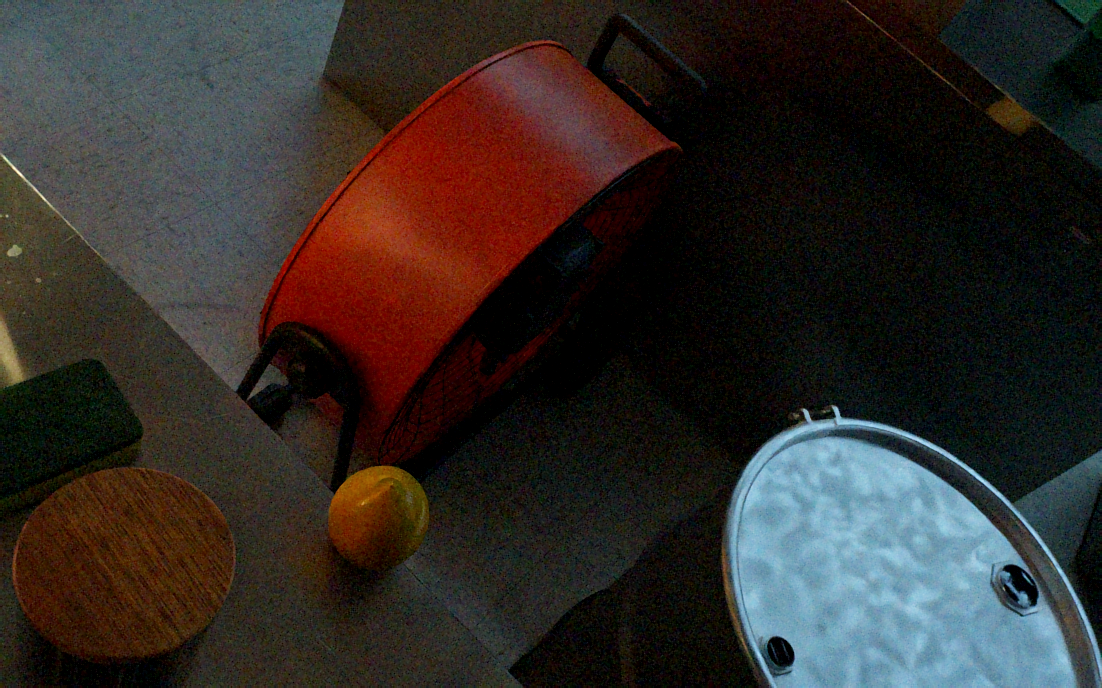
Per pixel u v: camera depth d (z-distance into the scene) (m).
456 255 1.219
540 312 1.443
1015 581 1.172
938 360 1.703
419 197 1.231
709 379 2.027
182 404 0.684
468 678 0.651
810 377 1.877
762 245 1.802
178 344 0.709
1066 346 1.561
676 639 1.077
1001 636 1.114
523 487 1.859
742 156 1.740
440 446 1.796
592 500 1.900
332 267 1.263
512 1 1.872
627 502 1.928
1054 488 2.427
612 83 1.505
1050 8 1.681
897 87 1.525
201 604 0.489
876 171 1.609
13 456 0.590
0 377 0.648
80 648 0.458
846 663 1.015
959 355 1.676
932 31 1.456
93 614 0.468
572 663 1.316
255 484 0.671
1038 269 1.530
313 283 1.281
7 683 0.551
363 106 2.250
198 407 0.688
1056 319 1.550
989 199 1.523
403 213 1.232
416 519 0.621
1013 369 1.631
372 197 1.239
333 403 1.375
